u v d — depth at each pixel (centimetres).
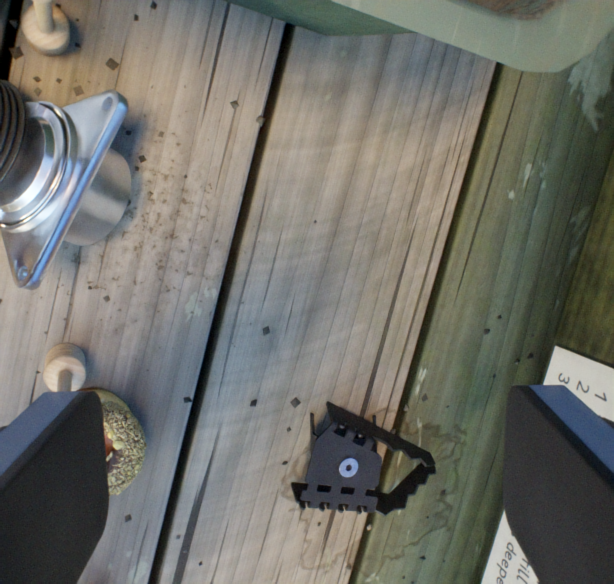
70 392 9.5
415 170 41.0
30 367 36.2
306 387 41.6
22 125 29.5
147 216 36.5
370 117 39.5
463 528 47.7
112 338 37.3
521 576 44.7
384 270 41.7
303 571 44.2
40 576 7.7
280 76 37.9
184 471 40.5
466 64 40.7
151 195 36.4
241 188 37.9
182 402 39.3
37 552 7.6
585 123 44.2
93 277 36.3
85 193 28.9
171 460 39.8
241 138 37.3
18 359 35.9
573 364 44.1
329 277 40.7
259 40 36.6
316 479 40.3
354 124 39.2
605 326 42.5
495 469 47.5
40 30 30.8
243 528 42.2
